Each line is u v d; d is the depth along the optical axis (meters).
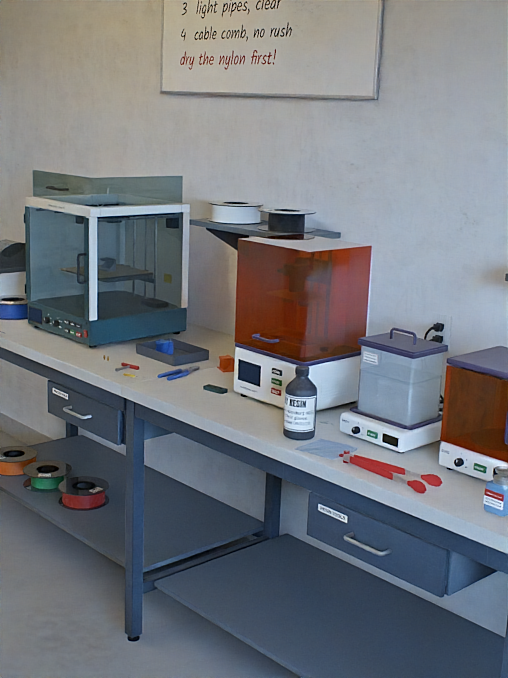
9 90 4.774
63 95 4.426
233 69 3.555
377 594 3.197
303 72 3.302
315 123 3.308
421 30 2.940
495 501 2.150
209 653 3.211
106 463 4.264
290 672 3.120
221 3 3.558
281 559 3.420
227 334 3.770
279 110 3.426
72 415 3.341
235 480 3.869
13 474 4.079
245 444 2.637
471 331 2.947
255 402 2.915
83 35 4.250
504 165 2.789
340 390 2.859
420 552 2.268
